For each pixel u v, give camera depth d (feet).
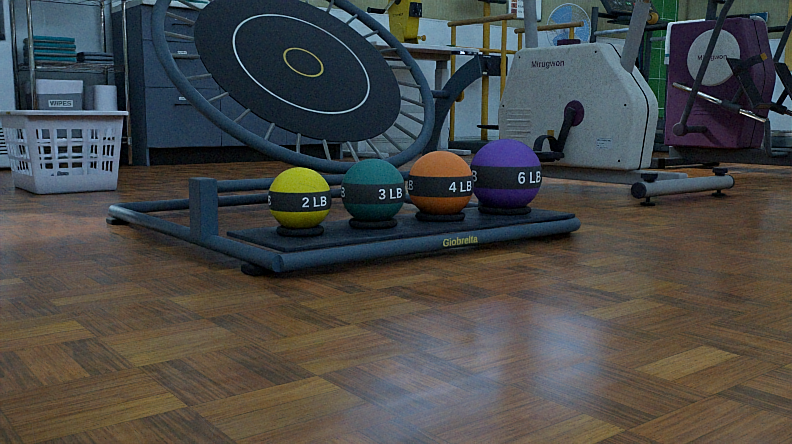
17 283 4.325
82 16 14.342
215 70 6.039
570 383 2.761
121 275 4.551
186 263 4.924
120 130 9.376
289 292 4.142
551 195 9.186
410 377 2.816
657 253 5.368
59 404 2.538
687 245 5.704
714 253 5.379
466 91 20.535
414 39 17.356
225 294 4.088
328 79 6.645
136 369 2.888
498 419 2.432
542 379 2.802
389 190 5.122
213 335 3.334
